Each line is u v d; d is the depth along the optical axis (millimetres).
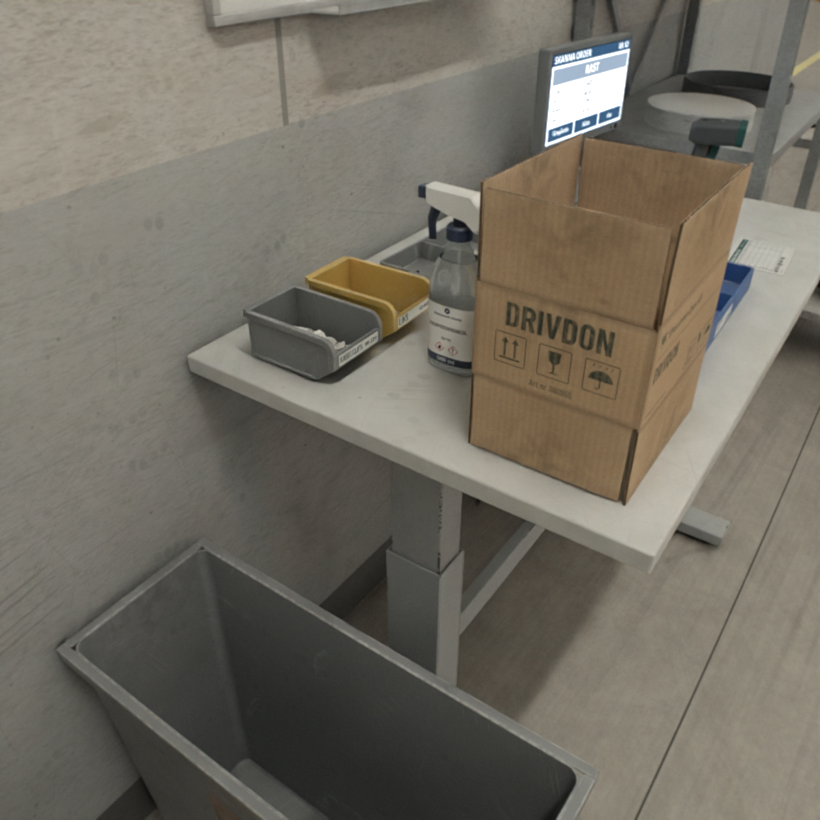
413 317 1106
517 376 814
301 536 1526
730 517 2084
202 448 1200
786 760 1485
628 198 890
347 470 1589
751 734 1535
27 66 780
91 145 871
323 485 1531
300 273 1256
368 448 942
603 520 798
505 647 1727
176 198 997
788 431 2419
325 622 1089
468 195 909
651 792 1436
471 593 1393
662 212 874
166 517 1183
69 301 916
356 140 1261
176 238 1020
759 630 1758
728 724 1555
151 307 1024
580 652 1713
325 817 1395
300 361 1024
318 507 1543
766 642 1729
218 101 1001
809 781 1447
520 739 937
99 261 932
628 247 670
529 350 788
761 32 3271
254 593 1178
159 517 1170
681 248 657
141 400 1063
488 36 1487
